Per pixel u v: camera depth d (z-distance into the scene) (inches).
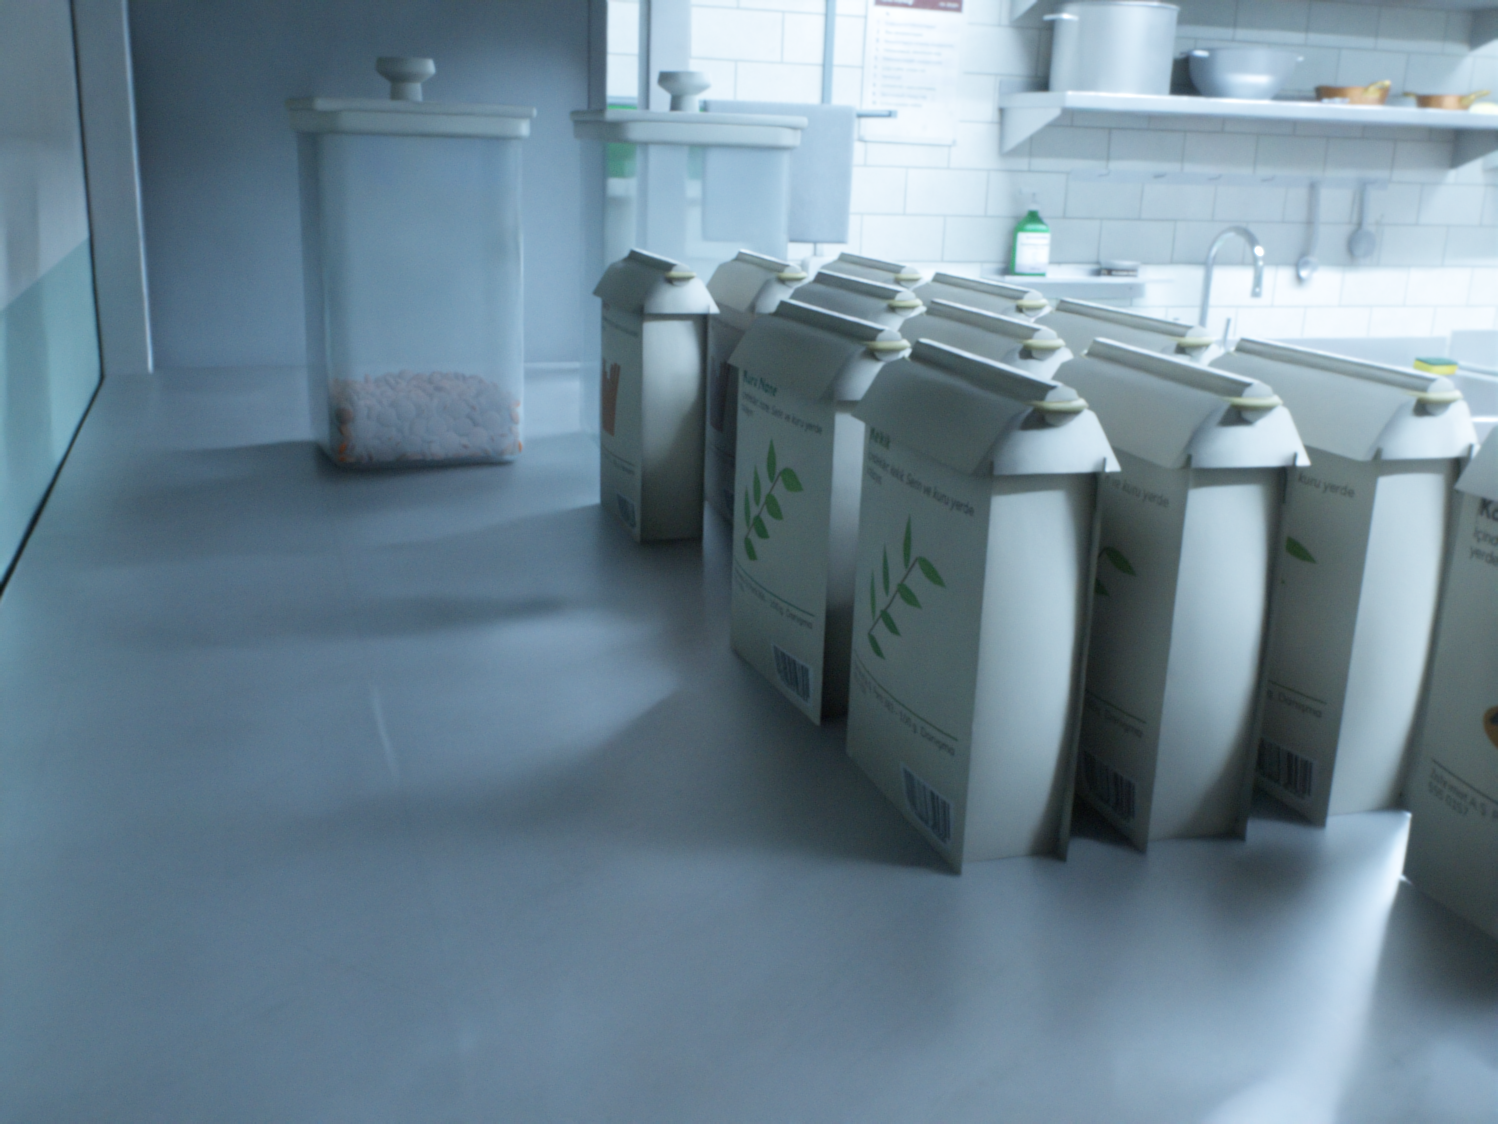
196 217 45.38
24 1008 12.64
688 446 27.43
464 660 21.27
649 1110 11.61
